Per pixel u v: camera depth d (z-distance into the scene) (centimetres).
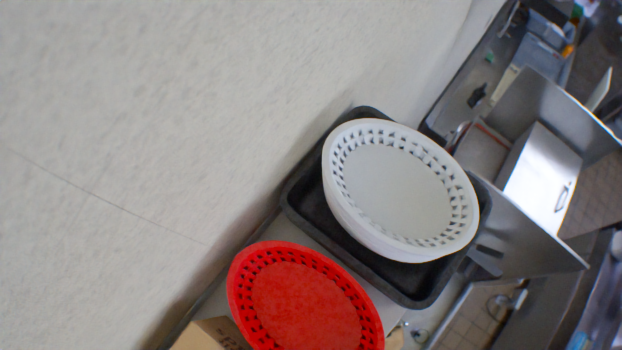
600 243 169.9
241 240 57.4
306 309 46.4
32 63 11.7
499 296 256.0
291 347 44.6
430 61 102.0
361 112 59.6
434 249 41.9
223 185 39.3
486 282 156.8
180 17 18.7
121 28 15.5
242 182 43.4
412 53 75.5
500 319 249.1
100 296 28.8
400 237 45.3
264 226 62.1
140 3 15.4
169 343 56.2
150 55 18.8
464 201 45.2
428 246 43.0
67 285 23.2
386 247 45.6
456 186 47.2
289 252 48.6
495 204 96.9
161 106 22.7
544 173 114.8
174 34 19.3
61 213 19.1
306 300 46.8
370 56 53.2
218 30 22.5
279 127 42.4
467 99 227.7
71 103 15.5
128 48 16.9
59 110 14.9
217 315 58.7
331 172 46.5
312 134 54.3
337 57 43.1
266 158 45.1
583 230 270.4
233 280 44.7
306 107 45.5
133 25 16.1
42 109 13.8
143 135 22.8
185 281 46.8
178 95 23.6
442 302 180.1
